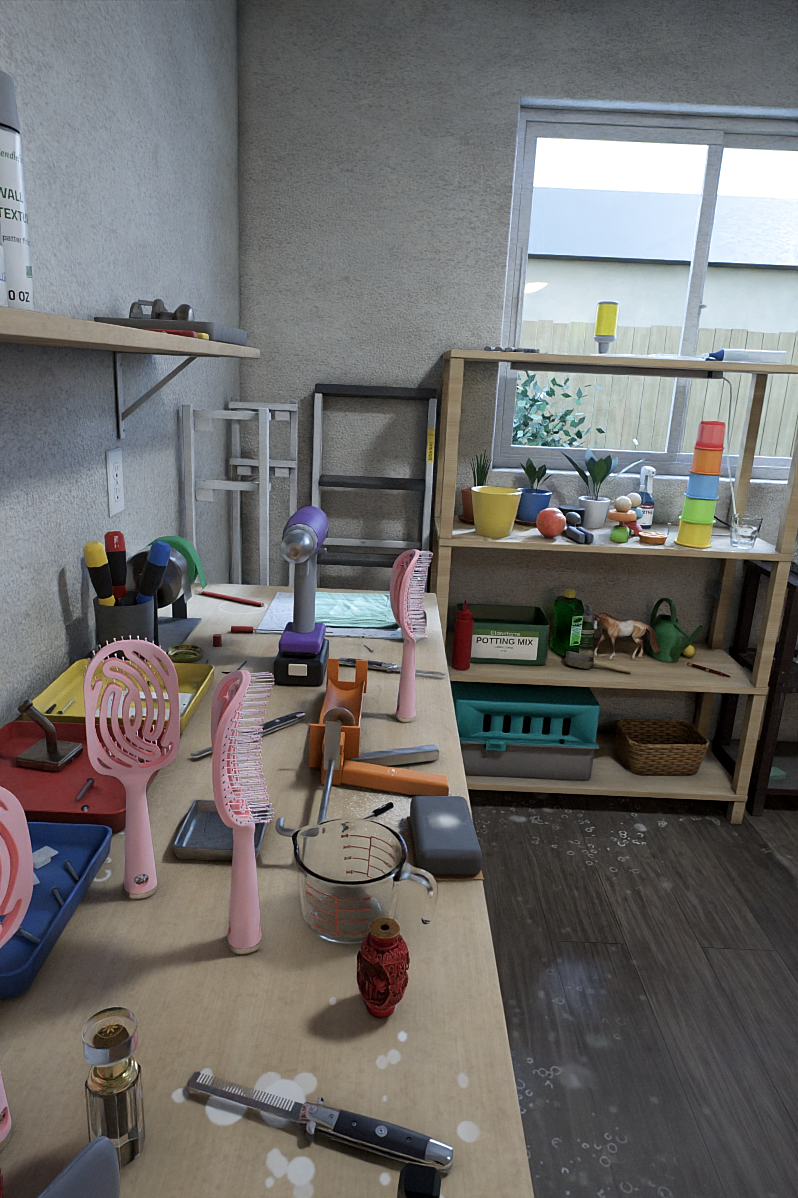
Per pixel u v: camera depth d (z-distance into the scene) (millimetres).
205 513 2060
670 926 1935
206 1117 506
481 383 2433
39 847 768
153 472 1601
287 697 1154
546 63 2193
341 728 931
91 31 1196
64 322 647
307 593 1212
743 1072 1532
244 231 2321
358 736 933
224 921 684
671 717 2736
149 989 606
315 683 1191
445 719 1104
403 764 972
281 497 2539
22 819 460
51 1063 539
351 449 2494
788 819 2441
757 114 2270
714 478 2148
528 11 2159
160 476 1650
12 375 999
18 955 631
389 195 2290
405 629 1026
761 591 2607
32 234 1036
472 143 2250
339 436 2483
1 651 1003
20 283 742
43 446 1096
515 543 2164
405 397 2375
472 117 2232
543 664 2370
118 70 1313
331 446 2492
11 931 473
